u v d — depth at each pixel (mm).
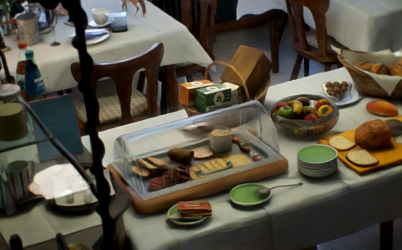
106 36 5006
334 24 5361
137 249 3288
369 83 4143
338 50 4242
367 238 4602
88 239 3076
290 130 3969
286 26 7116
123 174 3647
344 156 3700
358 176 3599
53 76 4844
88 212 3219
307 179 3609
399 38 5165
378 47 5122
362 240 4590
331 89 4145
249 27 7152
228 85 4061
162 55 4768
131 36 5037
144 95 5108
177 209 3407
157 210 3476
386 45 5140
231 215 3427
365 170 3599
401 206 3662
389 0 5236
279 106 3937
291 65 6479
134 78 6481
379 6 5163
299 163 3614
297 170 3674
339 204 3538
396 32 5148
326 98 3995
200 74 6458
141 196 3494
